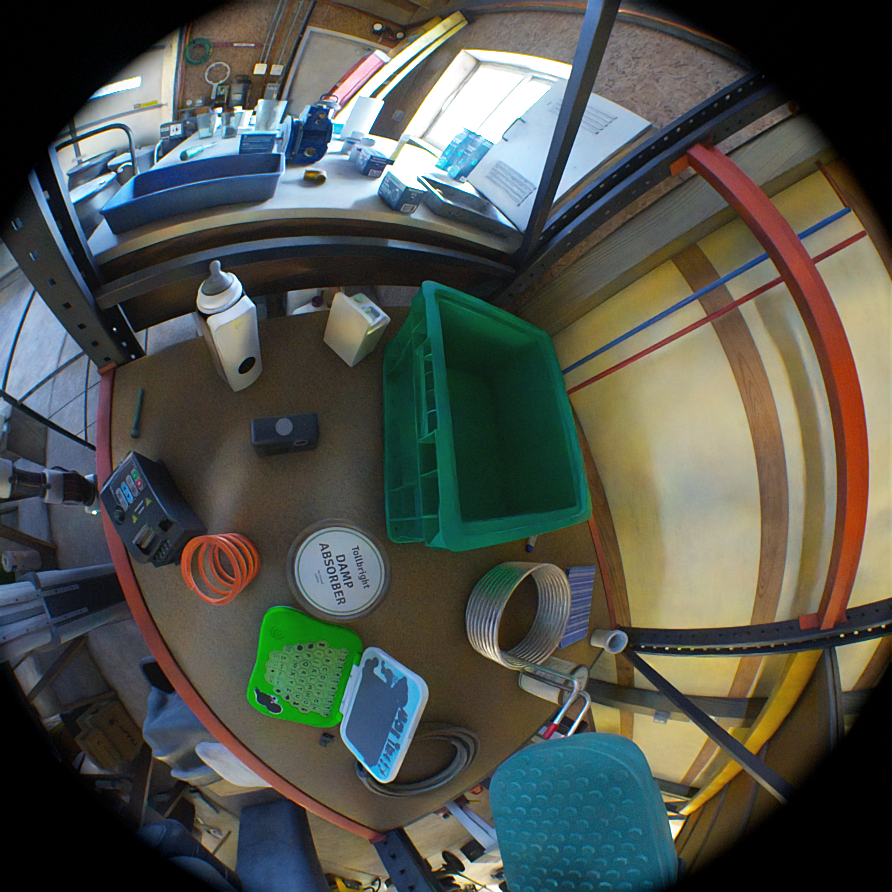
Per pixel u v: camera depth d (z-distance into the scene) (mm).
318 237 313
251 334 258
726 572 505
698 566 626
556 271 723
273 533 313
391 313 536
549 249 496
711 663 463
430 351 325
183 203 126
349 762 198
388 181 343
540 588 514
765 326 273
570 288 721
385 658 257
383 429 434
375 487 417
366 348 435
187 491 252
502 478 550
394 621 360
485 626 363
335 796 133
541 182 303
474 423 553
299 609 295
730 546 501
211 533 259
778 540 308
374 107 329
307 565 221
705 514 603
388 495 400
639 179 224
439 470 264
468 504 489
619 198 298
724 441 512
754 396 378
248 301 220
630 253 497
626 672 929
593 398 930
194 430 278
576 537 645
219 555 256
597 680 1126
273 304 912
